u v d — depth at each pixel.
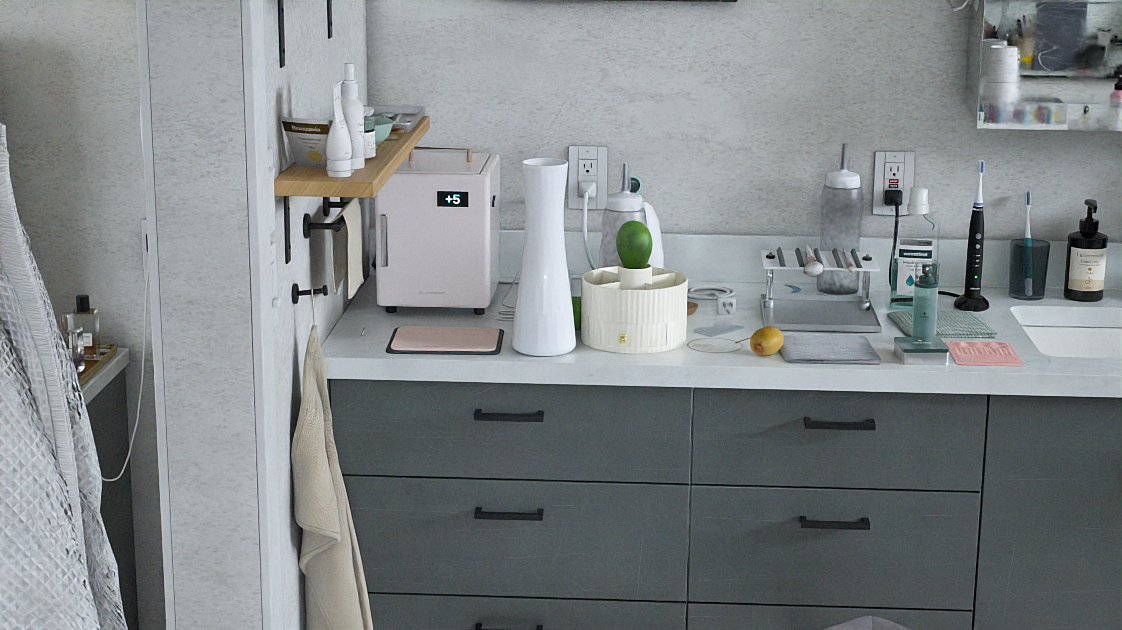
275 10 2.580
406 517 2.999
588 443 2.950
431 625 3.044
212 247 2.449
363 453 2.976
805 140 3.367
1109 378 2.855
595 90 3.365
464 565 3.014
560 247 2.909
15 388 1.136
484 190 3.092
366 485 2.989
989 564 2.963
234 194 2.429
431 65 3.371
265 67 2.523
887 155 3.360
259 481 2.527
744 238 3.406
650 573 3.000
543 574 3.010
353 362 2.918
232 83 2.393
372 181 2.583
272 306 2.570
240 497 2.535
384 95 3.390
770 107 3.355
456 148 3.207
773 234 3.413
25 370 1.148
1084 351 3.287
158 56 2.389
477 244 3.116
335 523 2.759
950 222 3.389
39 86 3.422
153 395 3.560
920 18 3.301
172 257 2.455
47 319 1.137
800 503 2.955
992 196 3.373
